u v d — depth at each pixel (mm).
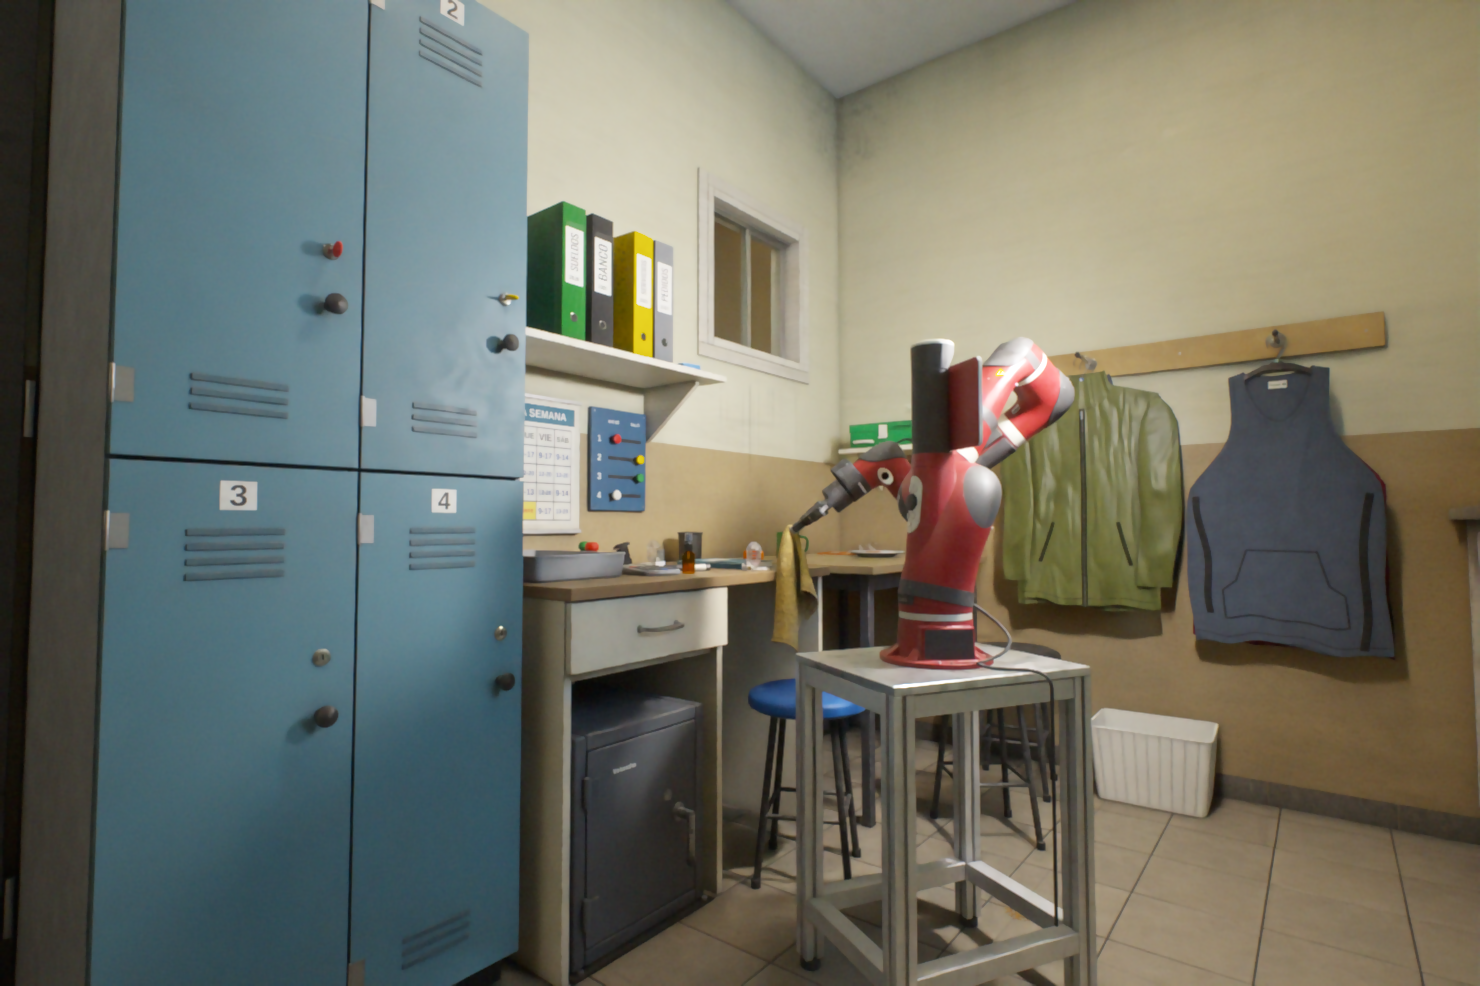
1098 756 2327
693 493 2499
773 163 2924
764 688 1860
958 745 1620
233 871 1025
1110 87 2631
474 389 1338
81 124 1085
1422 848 1975
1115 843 2007
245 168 1061
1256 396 2249
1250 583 2239
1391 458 2134
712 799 1749
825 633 3128
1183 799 2193
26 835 1151
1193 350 2429
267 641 1066
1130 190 2580
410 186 1254
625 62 2307
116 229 949
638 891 1551
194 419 1004
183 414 995
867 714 2127
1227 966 1449
